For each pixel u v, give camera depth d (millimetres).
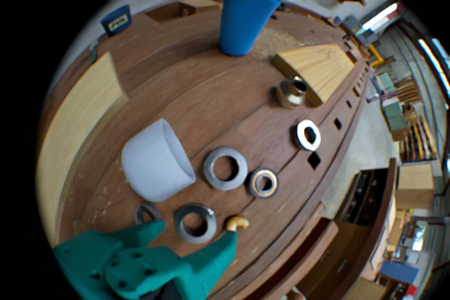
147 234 63
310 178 161
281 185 145
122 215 80
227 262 59
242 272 120
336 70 197
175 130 110
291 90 129
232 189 126
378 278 1549
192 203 107
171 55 108
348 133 209
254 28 89
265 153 141
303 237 152
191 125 117
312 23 281
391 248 753
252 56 149
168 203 103
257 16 71
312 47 180
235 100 135
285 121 155
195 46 120
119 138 85
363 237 807
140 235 54
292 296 157
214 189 120
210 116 124
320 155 171
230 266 116
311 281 826
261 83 149
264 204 136
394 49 2073
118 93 70
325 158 174
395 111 2473
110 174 79
